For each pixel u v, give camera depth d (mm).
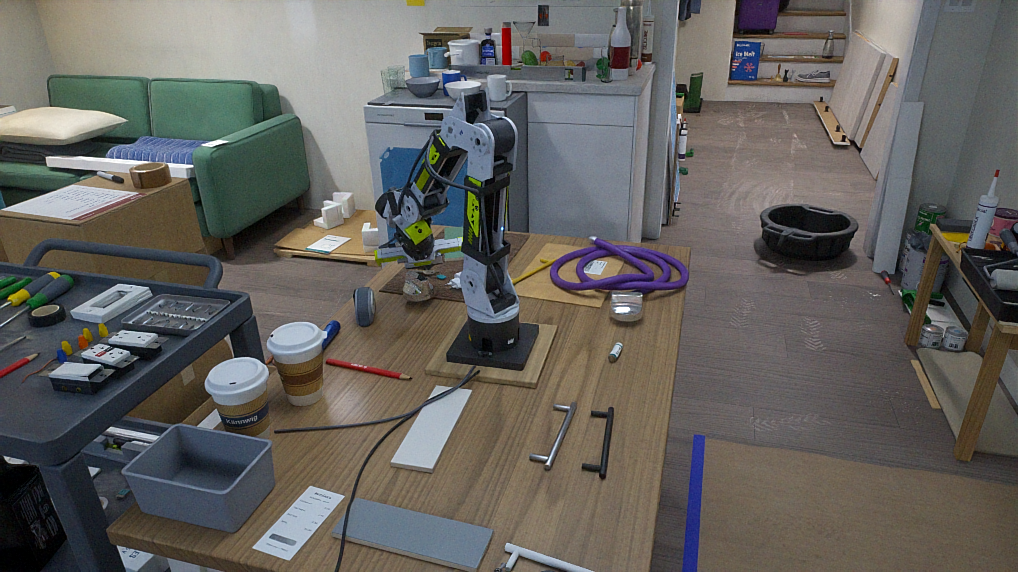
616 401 1143
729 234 3742
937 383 2433
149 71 4153
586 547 868
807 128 5801
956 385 2429
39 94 4255
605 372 1221
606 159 2960
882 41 5316
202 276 2137
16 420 964
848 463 2090
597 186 3023
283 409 1142
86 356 1059
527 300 1474
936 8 2922
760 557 1779
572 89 2857
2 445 911
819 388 2444
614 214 3056
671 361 1248
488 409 1130
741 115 6282
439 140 1142
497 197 1188
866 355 2631
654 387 1176
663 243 3649
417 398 1162
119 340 1096
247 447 966
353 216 3982
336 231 3776
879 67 5026
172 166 3365
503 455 1027
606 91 2823
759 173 4710
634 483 968
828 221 3560
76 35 4187
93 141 4005
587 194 3051
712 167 4857
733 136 5614
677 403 2382
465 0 3461
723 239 3682
